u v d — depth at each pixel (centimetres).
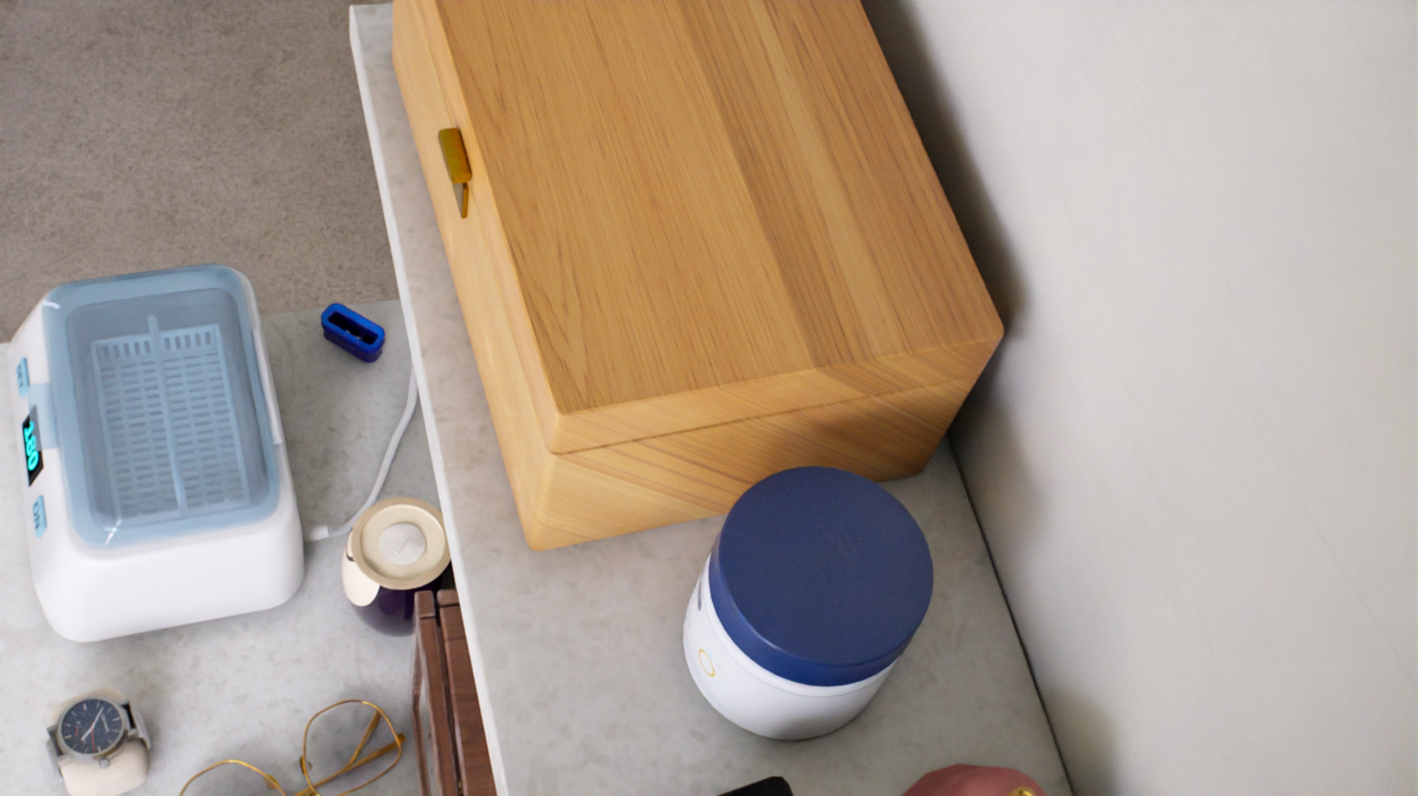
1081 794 62.2
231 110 233.5
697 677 61.3
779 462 63.0
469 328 67.1
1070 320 58.4
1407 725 44.0
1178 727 55.0
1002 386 64.1
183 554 99.9
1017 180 60.8
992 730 63.1
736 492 64.2
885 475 67.0
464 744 90.9
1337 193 43.9
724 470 62.1
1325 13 43.5
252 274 221.3
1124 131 53.5
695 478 62.0
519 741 59.9
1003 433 64.6
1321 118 44.2
